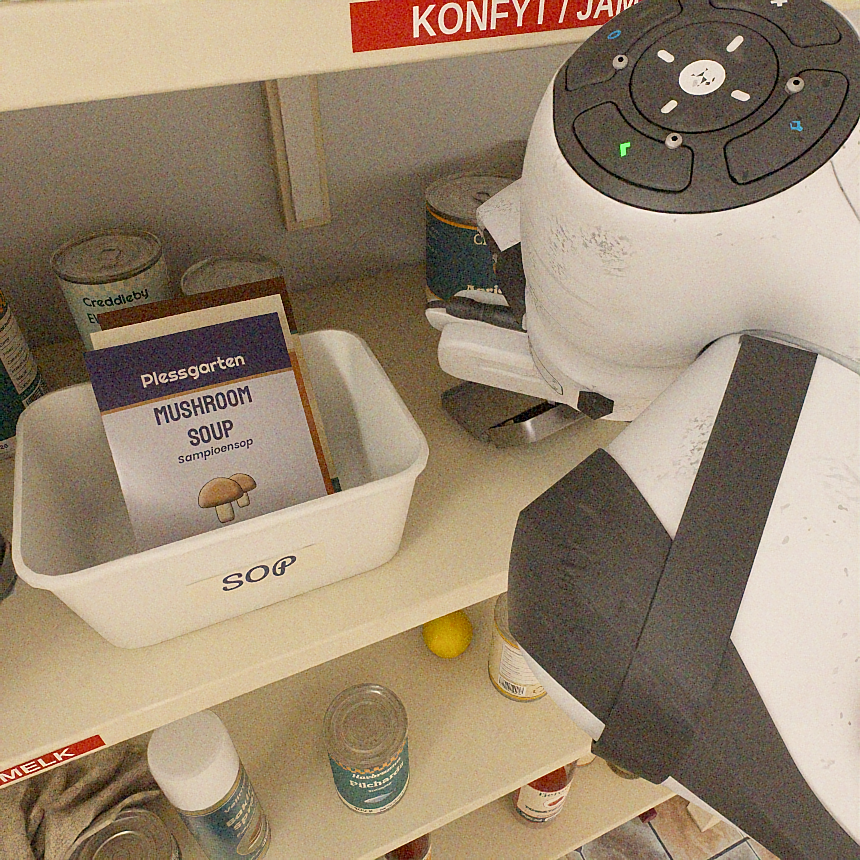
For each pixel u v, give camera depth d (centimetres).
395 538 38.6
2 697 34.4
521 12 20.2
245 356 39.5
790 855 16.2
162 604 33.7
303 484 40.0
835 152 14.7
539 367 31.3
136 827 59.1
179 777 46.3
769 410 17.0
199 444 38.2
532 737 68.6
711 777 16.1
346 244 63.1
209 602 35.2
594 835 94.4
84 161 50.1
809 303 16.4
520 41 20.8
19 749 32.5
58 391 38.7
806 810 15.8
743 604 16.0
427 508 43.8
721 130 15.1
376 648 75.9
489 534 42.2
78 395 39.2
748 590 16.0
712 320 19.2
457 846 93.2
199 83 18.0
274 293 41.8
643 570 16.6
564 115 16.8
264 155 55.1
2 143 47.4
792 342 18.3
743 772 15.7
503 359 36.5
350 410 45.9
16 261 52.4
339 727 58.7
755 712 15.7
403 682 72.9
